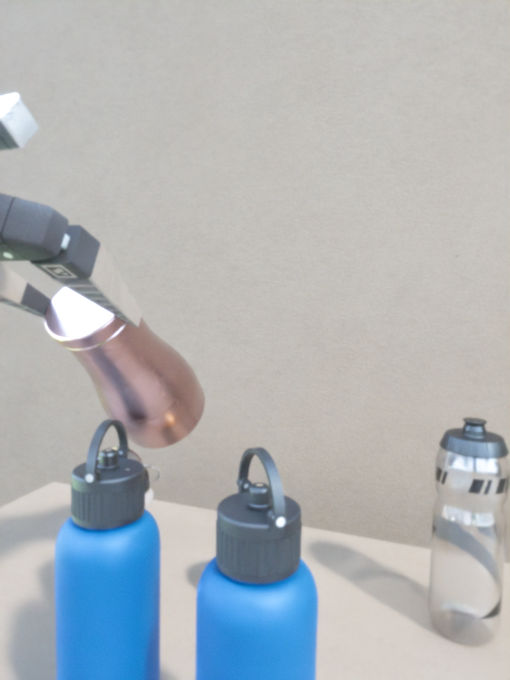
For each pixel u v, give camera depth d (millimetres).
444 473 521
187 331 957
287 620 267
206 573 293
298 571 290
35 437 1110
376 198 817
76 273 343
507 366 767
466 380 789
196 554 692
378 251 822
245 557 272
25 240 311
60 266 336
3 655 492
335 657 499
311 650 282
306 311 872
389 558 693
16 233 310
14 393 1122
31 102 1046
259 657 264
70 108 1013
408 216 802
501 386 772
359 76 812
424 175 789
